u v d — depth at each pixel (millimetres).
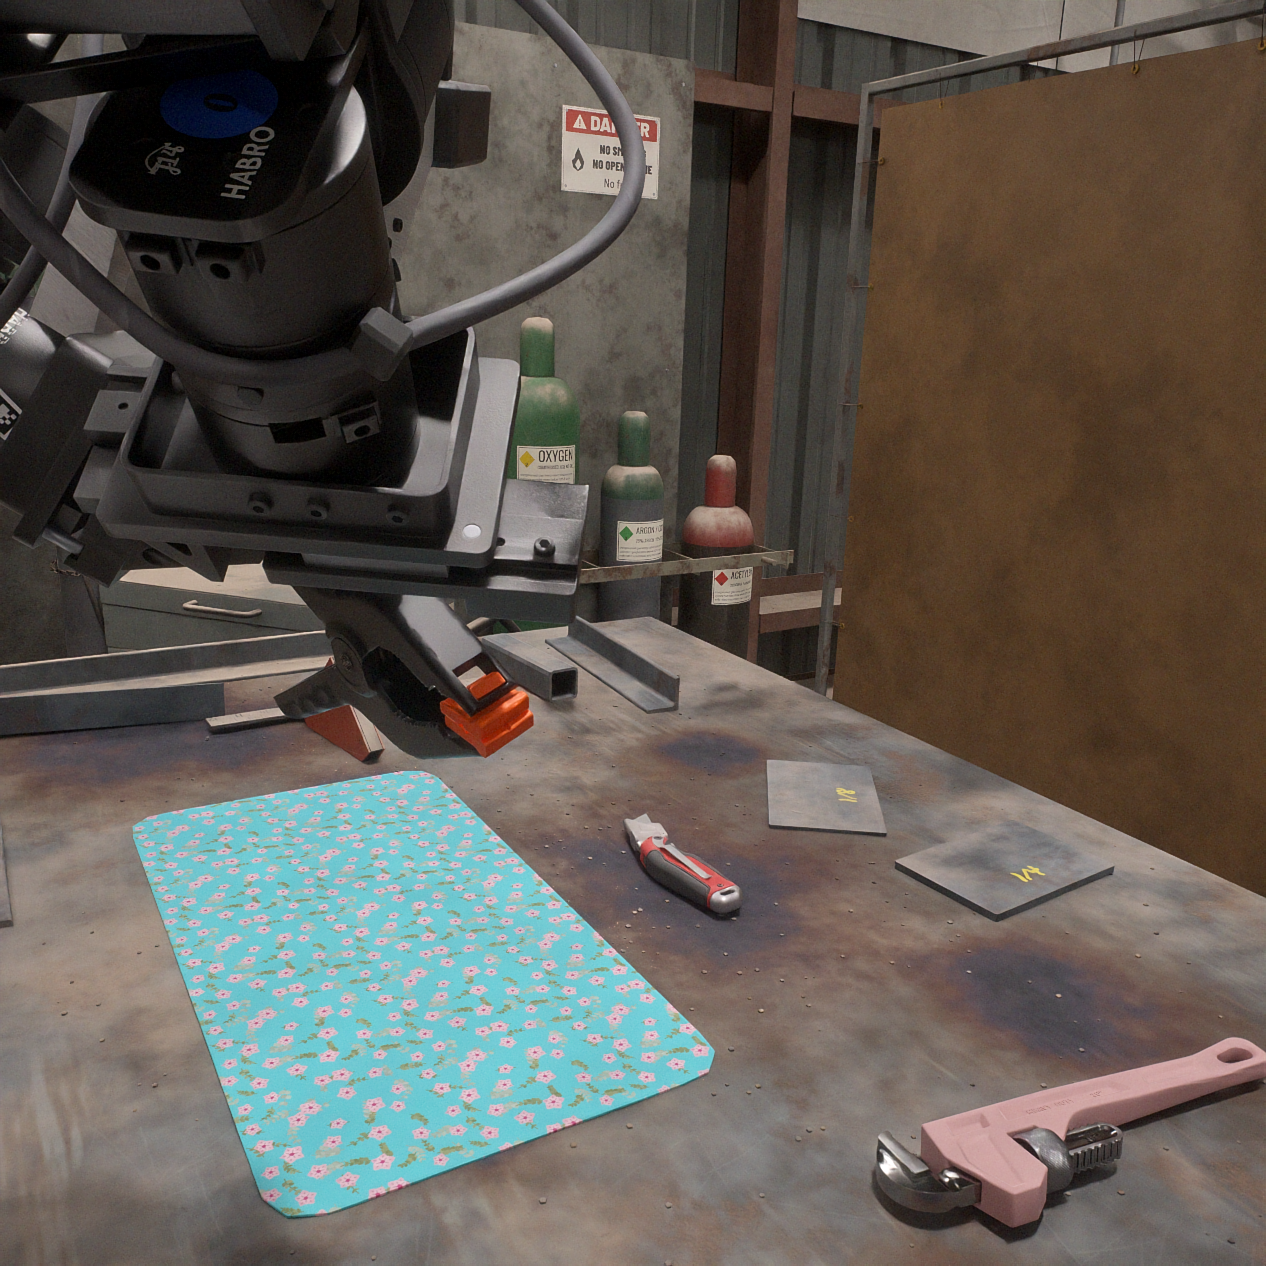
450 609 395
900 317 2601
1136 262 2074
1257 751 1973
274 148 224
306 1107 616
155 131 225
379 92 262
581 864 901
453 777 1060
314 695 460
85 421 365
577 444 2958
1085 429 2209
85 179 217
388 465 303
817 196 3730
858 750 1161
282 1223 540
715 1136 607
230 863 880
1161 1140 615
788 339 3789
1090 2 4049
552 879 876
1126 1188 580
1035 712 2391
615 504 3106
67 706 1127
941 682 2614
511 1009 708
